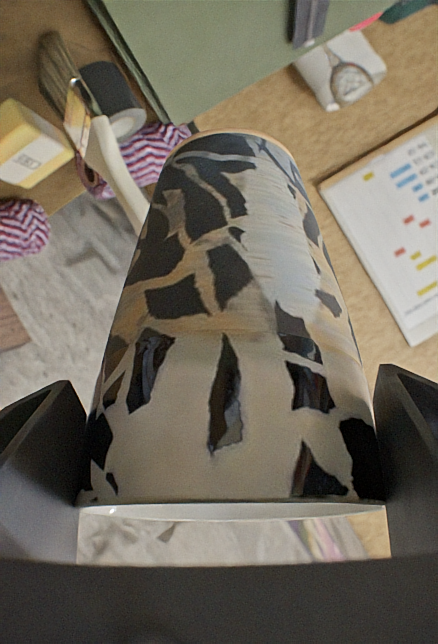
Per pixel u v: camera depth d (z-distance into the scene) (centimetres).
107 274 110.2
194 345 10.4
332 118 238.6
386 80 234.0
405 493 8.9
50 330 69.5
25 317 64.6
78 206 118.3
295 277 11.9
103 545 52.0
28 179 39.4
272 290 11.3
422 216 237.5
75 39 30.0
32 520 8.7
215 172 13.8
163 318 11.2
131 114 35.0
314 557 138.5
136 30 27.5
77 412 11.5
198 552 72.7
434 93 232.5
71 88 27.9
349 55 202.2
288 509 15.7
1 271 65.0
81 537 49.3
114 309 101.4
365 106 236.5
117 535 55.7
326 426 9.9
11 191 45.3
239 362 10.1
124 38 27.7
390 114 235.7
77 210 115.7
